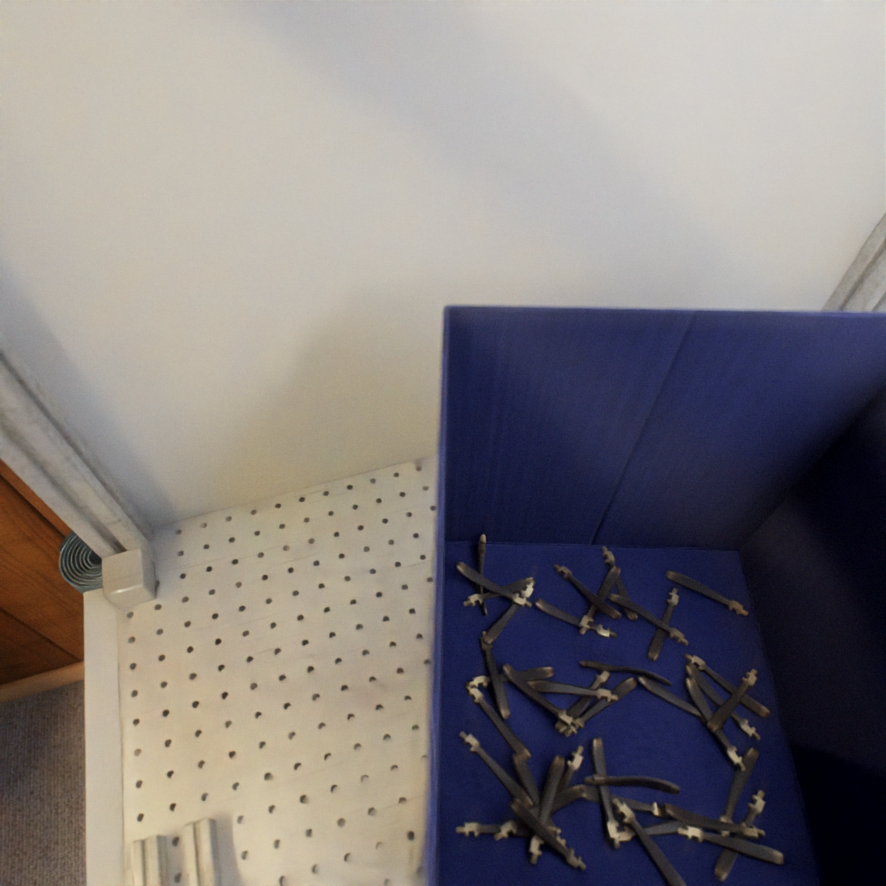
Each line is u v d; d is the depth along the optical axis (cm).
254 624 61.5
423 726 56.4
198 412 55.5
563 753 54.6
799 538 53.9
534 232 50.4
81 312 44.3
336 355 54.9
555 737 55.3
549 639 60.0
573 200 49.0
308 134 39.1
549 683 56.9
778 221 57.6
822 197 56.8
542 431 49.5
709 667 58.4
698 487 55.4
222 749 55.5
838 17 43.2
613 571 62.8
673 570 63.6
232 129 37.6
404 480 70.1
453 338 41.5
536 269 53.7
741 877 49.7
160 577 64.2
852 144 52.8
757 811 51.7
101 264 41.9
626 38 40.1
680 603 61.7
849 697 46.8
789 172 53.2
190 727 56.5
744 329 40.0
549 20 37.9
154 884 48.6
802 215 57.9
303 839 51.8
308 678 58.7
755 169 51.9
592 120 44.0
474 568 63.9
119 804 53.6
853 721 46.3
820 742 50.2
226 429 58.3
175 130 36.7
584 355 42.4
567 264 54.2
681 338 40.8
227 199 40.9
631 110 44.3
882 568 43.6
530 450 51.7
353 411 61.6
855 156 54.0
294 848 51.5
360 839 51.8
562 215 49.9
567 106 42.6
